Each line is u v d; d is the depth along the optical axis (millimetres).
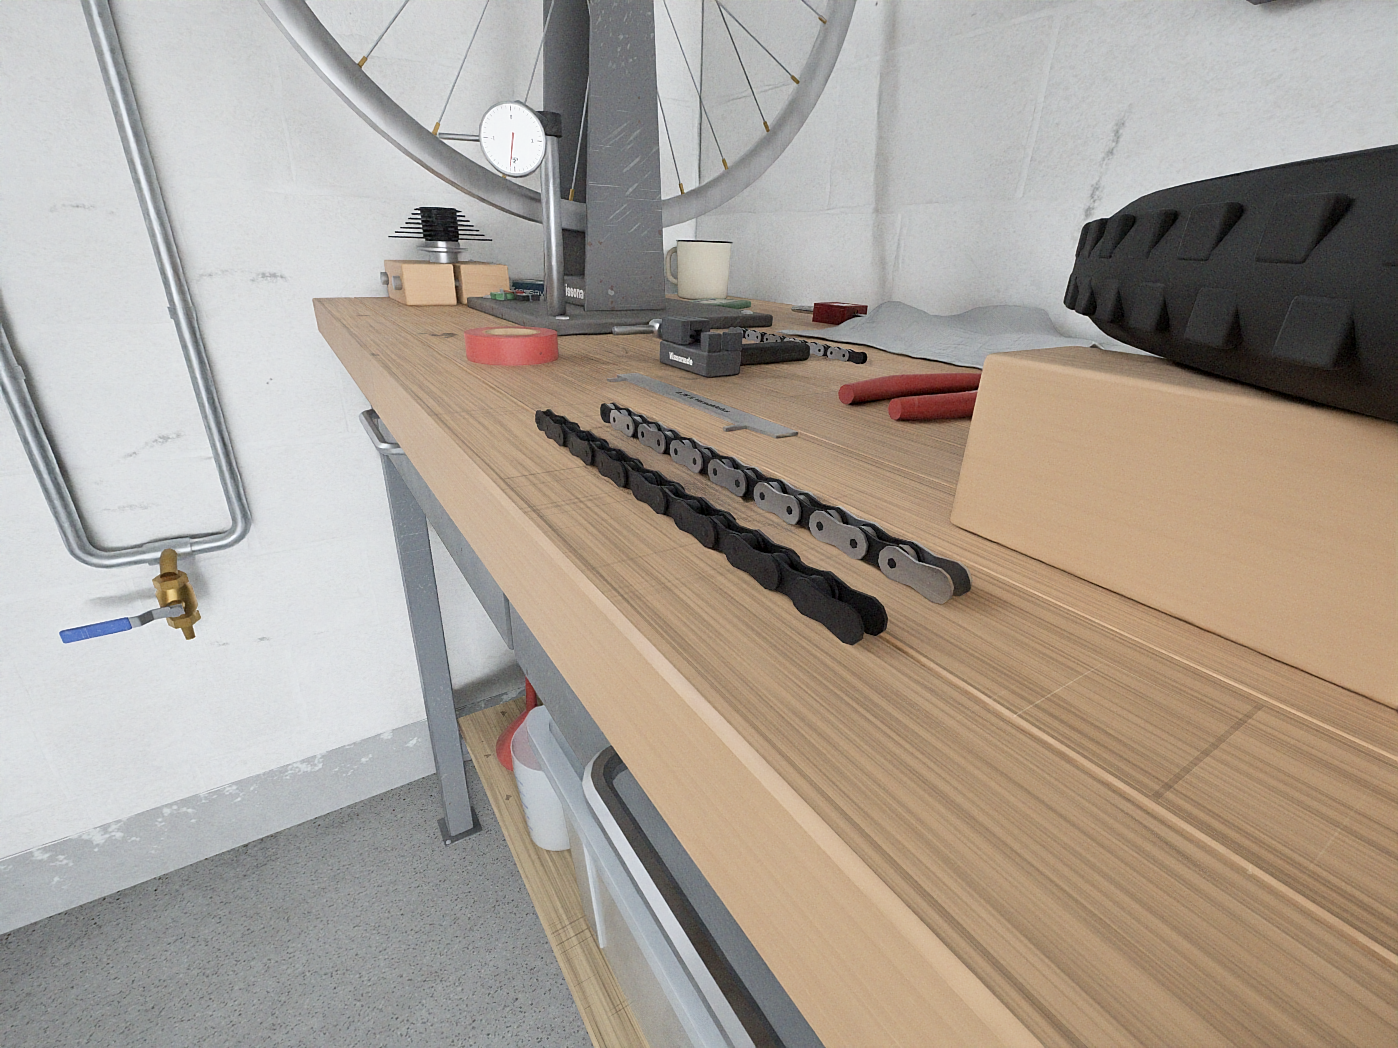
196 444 838
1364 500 112
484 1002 862
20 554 783
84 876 955
